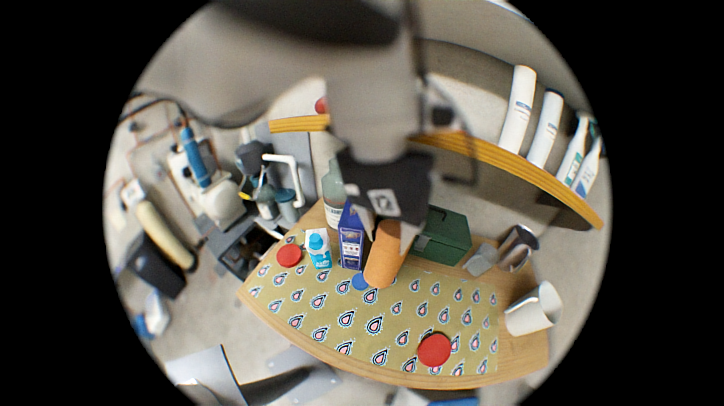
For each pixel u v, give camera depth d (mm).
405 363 210
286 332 263
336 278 406
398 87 79
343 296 362
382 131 100
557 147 165
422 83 74
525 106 135
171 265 727
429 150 439
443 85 292
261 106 61
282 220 766
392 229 281
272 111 556
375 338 269
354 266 417
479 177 407
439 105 94
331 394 457
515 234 328
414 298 353
